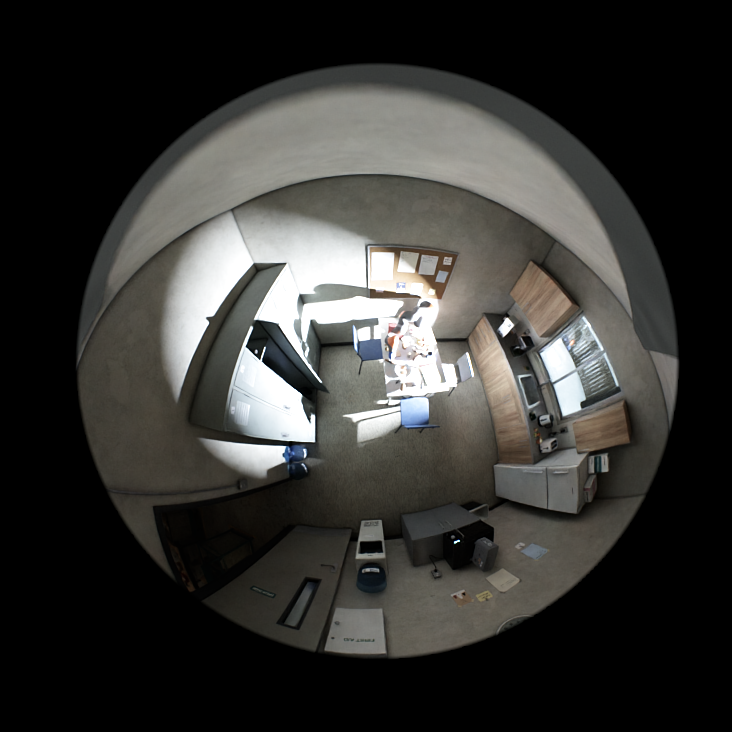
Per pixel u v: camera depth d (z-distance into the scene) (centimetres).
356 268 166.9
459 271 170.9
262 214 85.2
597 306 60.5
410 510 167.3
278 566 46.8
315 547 94.3
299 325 192.9
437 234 128.7
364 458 210.1
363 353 245.3
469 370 196.0
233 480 79.6
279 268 138.0
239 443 104.9
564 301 97.4
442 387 190.7
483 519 122.7
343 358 292.5
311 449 211.9
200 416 59.2
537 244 106.6
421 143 12.3
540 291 131.8
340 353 297.6
